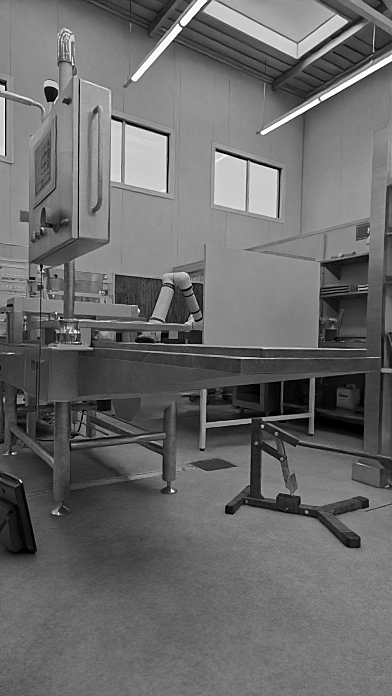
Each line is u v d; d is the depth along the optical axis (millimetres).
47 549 1876
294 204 10095
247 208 9438
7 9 6811
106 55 7647
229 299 3675
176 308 5602
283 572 1727
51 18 7153
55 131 1565
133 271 8015
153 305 5426
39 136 1761
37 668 1211
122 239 7885
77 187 1426
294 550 1910
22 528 1794
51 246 1616
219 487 2705
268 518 2247
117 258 7844
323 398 4808
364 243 4919
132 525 2129
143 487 2677
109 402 5547
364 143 8832
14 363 2720
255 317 3831
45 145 1657
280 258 3968
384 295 2815
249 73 9262
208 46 8588
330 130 9539
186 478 2867
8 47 6827
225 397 6827
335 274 5147
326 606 1515
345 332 5119
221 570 1730
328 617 1455
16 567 1729
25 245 7017
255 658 1261
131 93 7907
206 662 1241
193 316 4697
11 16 6842
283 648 1305
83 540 1963
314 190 9890
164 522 2170
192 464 3248
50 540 1959
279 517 2263
